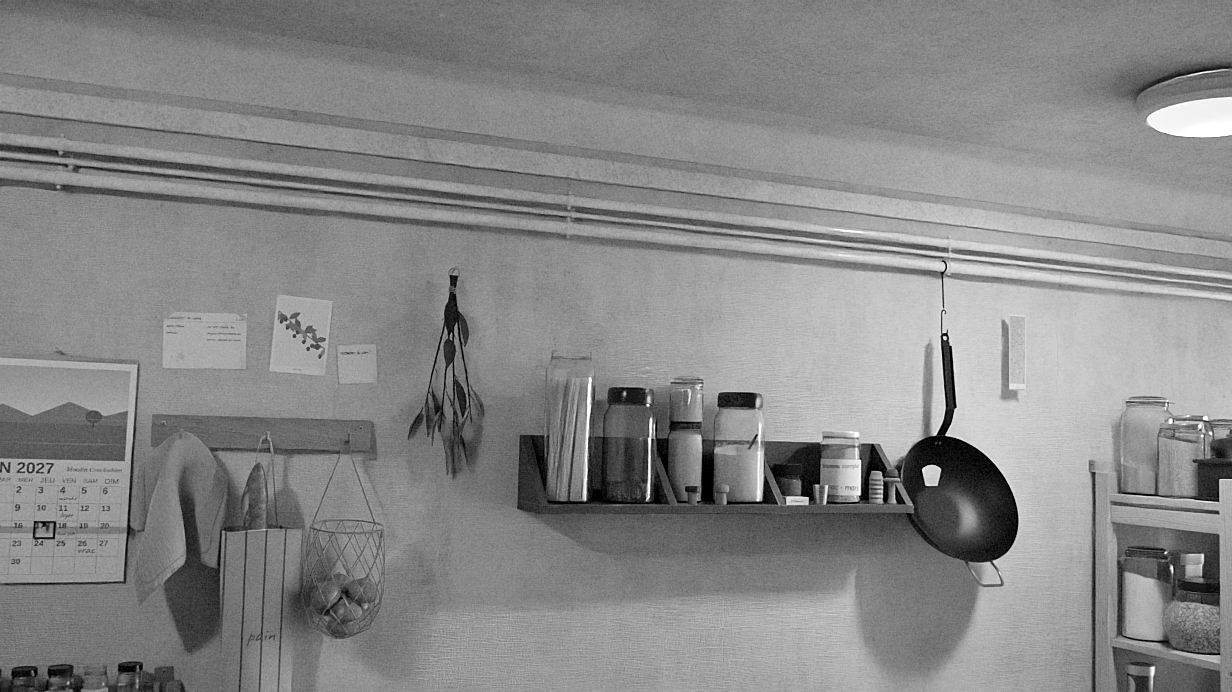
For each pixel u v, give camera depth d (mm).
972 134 2662
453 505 2295
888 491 2577
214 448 2121
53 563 1994
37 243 2024
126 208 2086
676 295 2524
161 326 2098
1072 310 2983
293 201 2162
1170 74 2180
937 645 2744
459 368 2318
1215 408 3173
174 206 2120
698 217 2509
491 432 2336
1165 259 3131
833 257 2641
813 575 2618
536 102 2395
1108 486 2899
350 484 2216
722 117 2539
